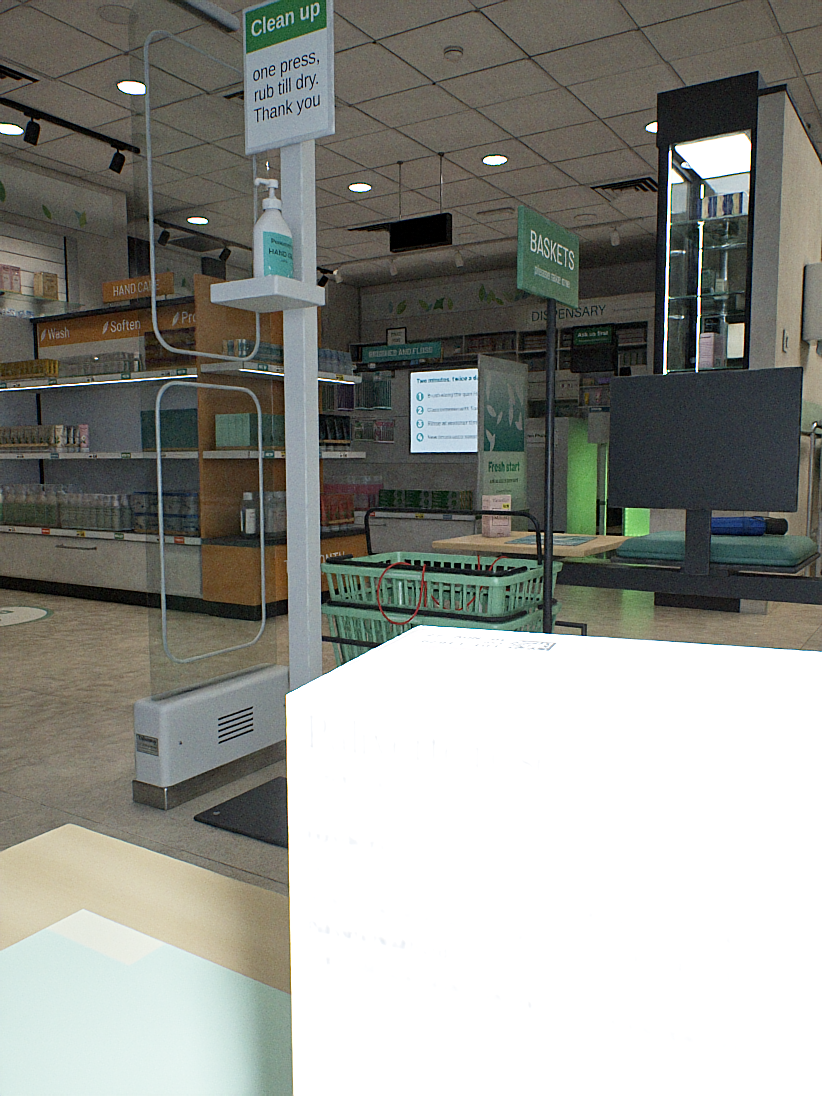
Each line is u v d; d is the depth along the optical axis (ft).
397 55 16.070
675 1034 0.389
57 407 15.223
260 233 4.826
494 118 19.049
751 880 0.371
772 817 0.366
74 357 13.502
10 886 1.384
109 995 1.099
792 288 12.558
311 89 4.880
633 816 0.386
